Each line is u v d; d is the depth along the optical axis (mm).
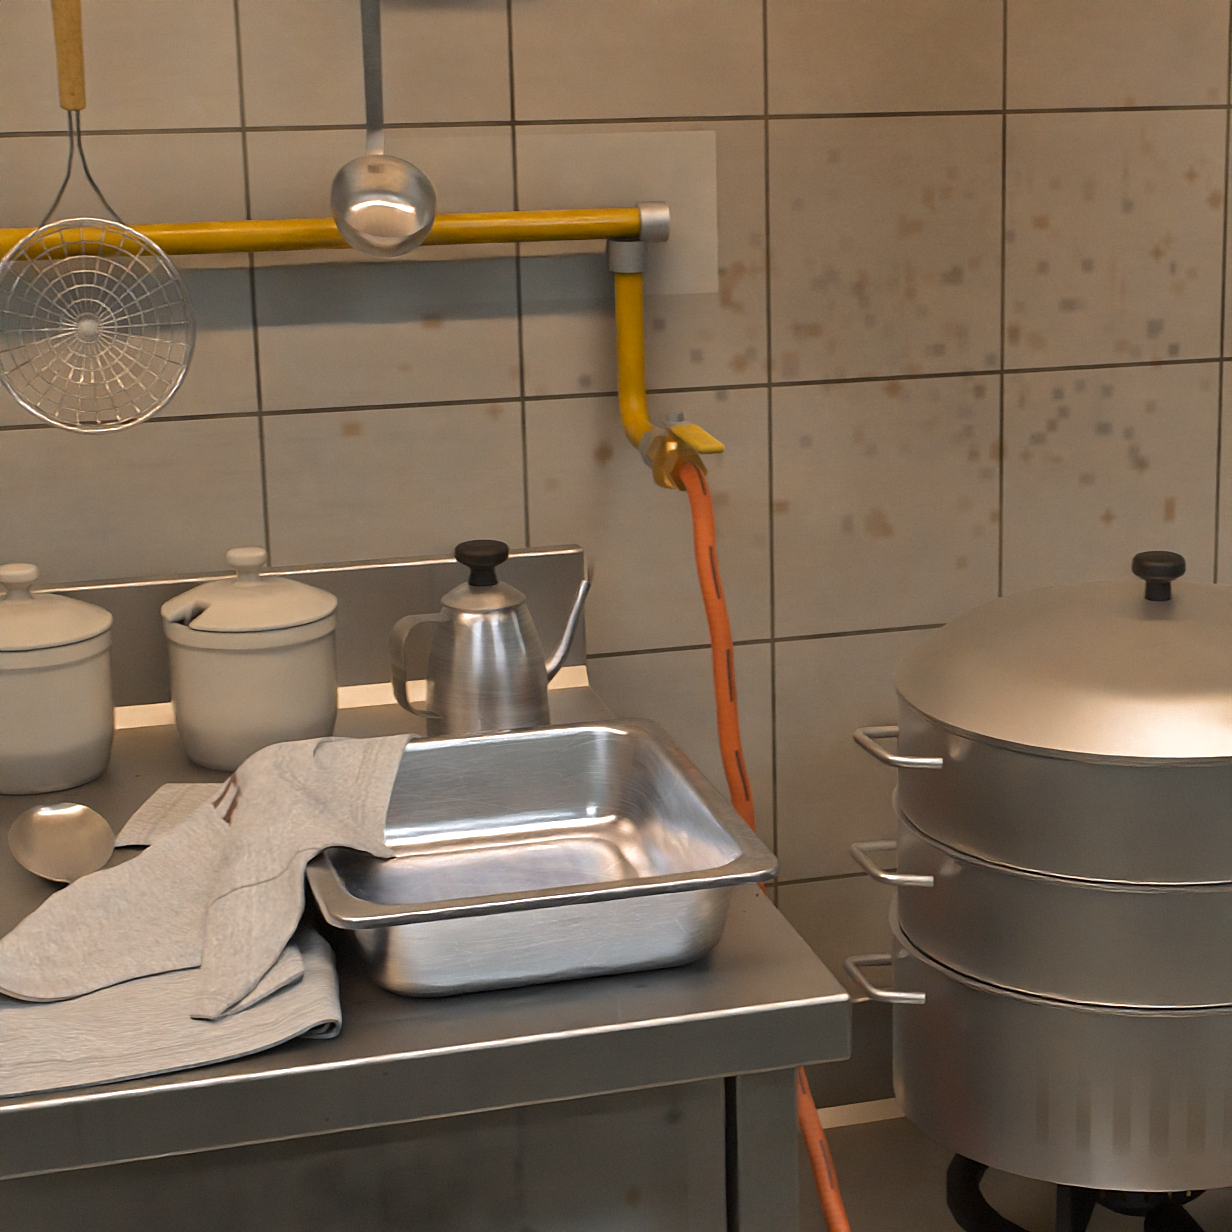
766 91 2407
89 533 2298
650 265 2408
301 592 2184
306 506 2354
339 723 2289
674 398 2443
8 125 2202
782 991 1808
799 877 2593
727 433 2468
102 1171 1690
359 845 1867
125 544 2310
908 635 2574
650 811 2028
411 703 2340
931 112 2463
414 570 2331
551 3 2326
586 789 2068
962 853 2154
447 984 1775
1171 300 2586
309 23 2263
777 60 2404
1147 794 2078
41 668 2090
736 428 2469
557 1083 1750
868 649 2563
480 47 2315
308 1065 1693
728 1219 1871
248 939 1781
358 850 1859
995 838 2126
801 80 2415
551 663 2293
